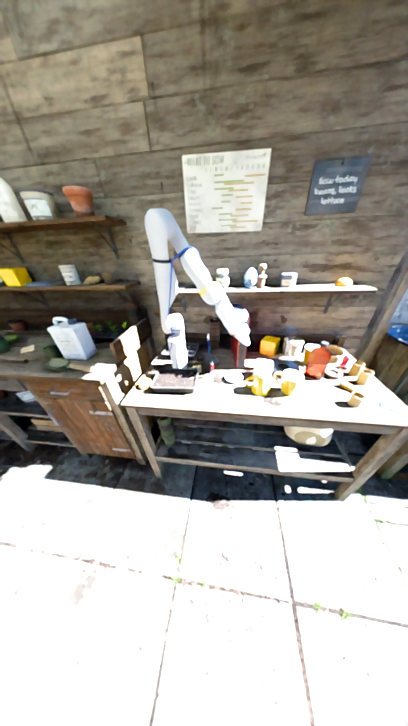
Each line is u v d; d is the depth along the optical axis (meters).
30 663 0.716
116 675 0.689
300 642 0.736
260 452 1.122
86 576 0.906
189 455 1.121
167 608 0.814
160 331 1.378
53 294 1.316
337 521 1.051
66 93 0.774
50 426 1.460
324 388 0.880
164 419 1.022
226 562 0.928
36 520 1.105
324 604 0.809
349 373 0.965
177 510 1.124
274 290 0.940
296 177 0.828
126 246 1.077
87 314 1.337
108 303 1.300
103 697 0.655
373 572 0.882
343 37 0.624
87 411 1.044
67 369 0.937
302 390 0.868
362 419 0.718
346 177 0.803
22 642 0.756
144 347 1.349
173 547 0.983
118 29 0.671
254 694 0.650
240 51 0.664
